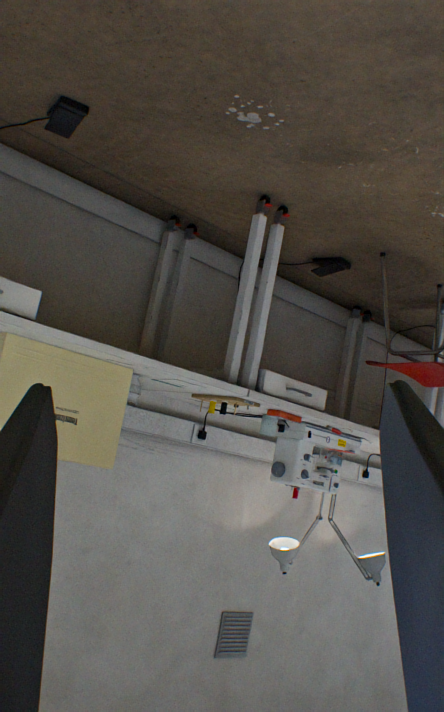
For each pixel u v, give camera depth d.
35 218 2.783
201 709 3.391
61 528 2.881
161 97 2.114
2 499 0.090
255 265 2.644
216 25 1.725
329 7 1.584
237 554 3.528
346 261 3.223
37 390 0.111
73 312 2.900
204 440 3.309
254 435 3.591
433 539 0.095
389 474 0.114
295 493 3.205
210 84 1.992
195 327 3.326
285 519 3.753
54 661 2.871
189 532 3.323
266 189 2.625
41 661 0.109
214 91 2.024
